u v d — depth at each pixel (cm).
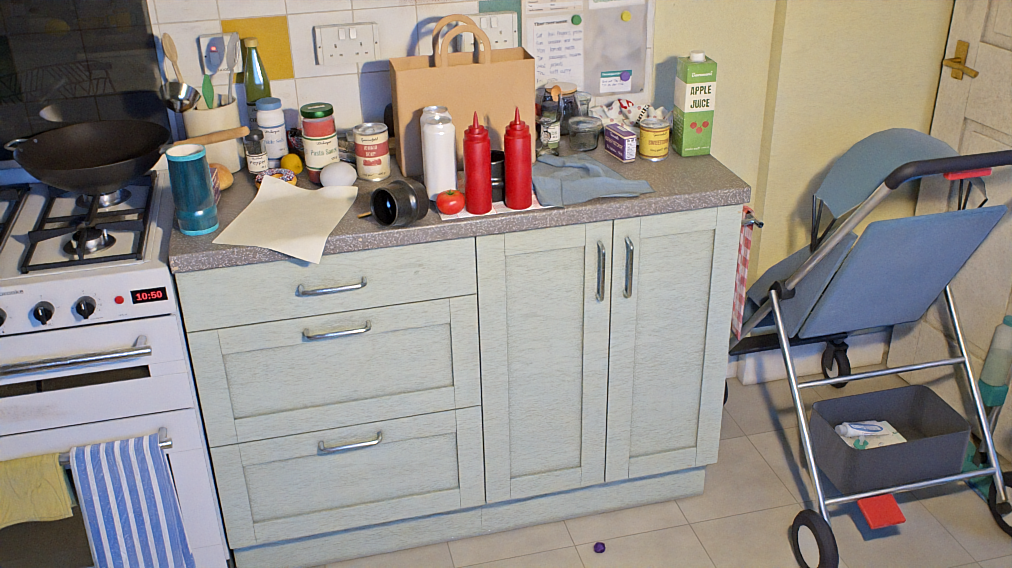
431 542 246.7
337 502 227.3
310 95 239.7
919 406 256.0
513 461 234.0
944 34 274.4
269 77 235.4
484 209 199.8
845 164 222.0
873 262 221.9
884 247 217.2
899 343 305.0
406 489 230.3
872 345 311.4
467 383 219.8
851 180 218.4
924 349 294.6
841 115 271.5
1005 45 247.9
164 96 205.4
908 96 273.8
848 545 243.6
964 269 273.9
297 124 242.2
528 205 202.2
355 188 211.1
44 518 199.1
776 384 306.8
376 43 234.2
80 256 188.5
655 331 226.5
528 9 241.9
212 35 226.2
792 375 238.1
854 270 223.3
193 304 195.7
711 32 257.7
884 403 253.7
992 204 260.2
